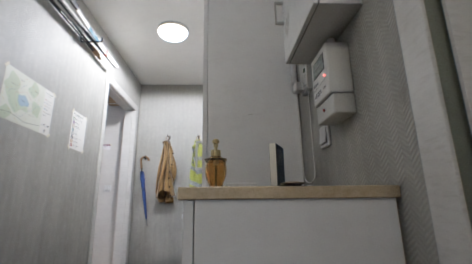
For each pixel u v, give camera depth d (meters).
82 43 2.189
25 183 1.547
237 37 1.344
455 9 0.468
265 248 0.526
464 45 0.452
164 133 3.618
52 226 1.790
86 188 2.240
